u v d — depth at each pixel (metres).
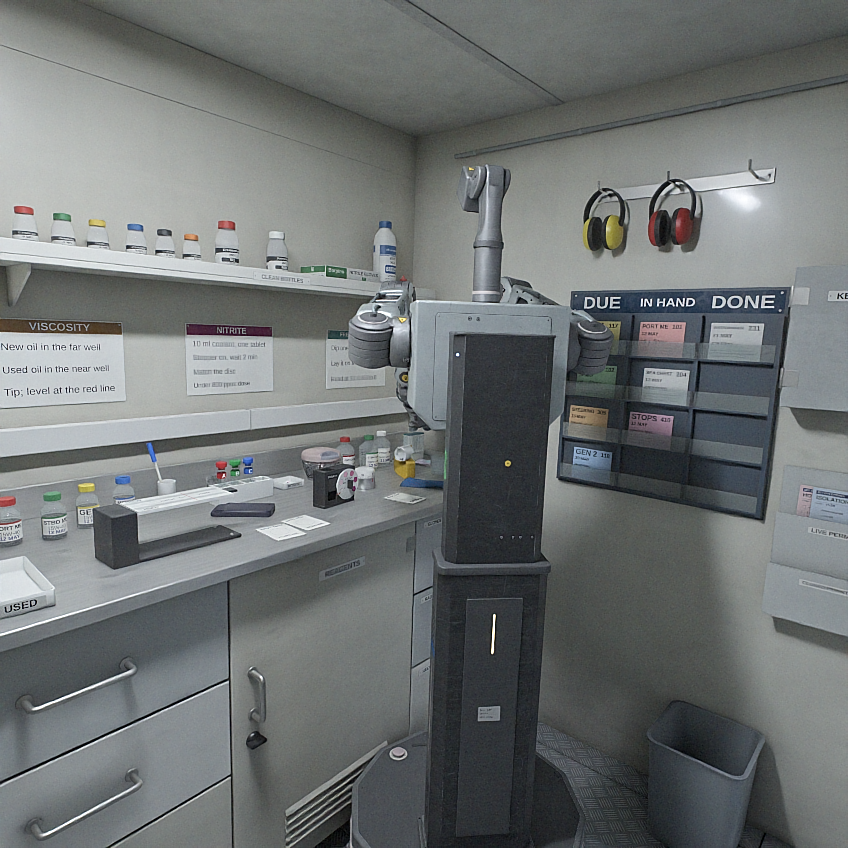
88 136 1.451
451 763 1.253
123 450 1.608
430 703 1.286
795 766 1.657
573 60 1.611
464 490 1.178
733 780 1.521
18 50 1.326
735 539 1.700
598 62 1.618
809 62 1.483
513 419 1.167
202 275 1.534
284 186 1.880
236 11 1.421
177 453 1.724
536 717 1.280
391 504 1.675
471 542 1.197
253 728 1.331
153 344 1.633
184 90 1.610
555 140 1.932
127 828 1.134
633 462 1.861
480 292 1.305
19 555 1.221
